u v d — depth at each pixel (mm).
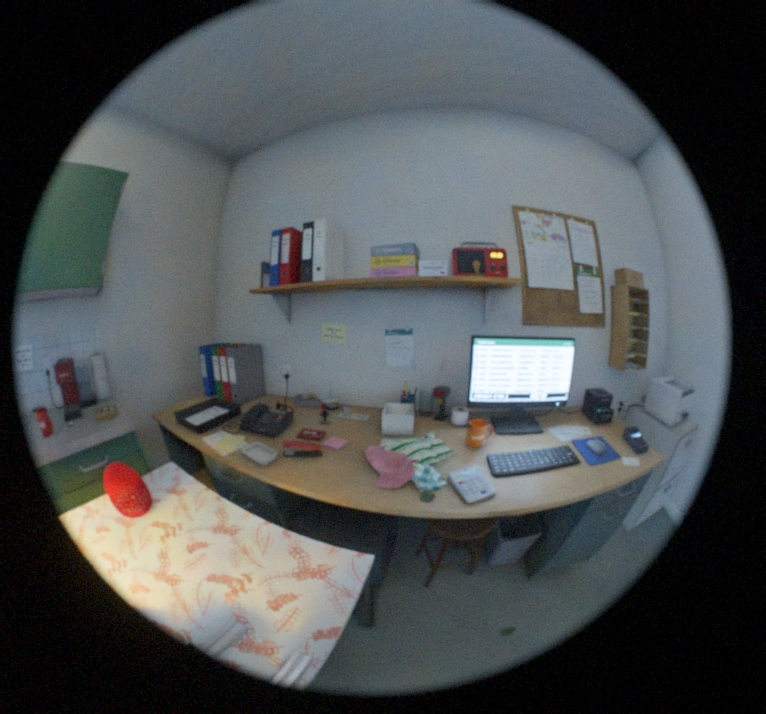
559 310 966
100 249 439
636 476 290
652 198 486
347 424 1071
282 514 723
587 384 948
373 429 1019
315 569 311
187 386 1296
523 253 992
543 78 362
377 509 532
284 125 1122
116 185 394
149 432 915
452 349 1155
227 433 870
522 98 637
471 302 1107
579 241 871
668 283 595
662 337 684
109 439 370
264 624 127
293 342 1385
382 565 615
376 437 944
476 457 731
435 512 492
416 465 681
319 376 1362
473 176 1012
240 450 759
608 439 565
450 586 602
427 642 267
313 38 348
